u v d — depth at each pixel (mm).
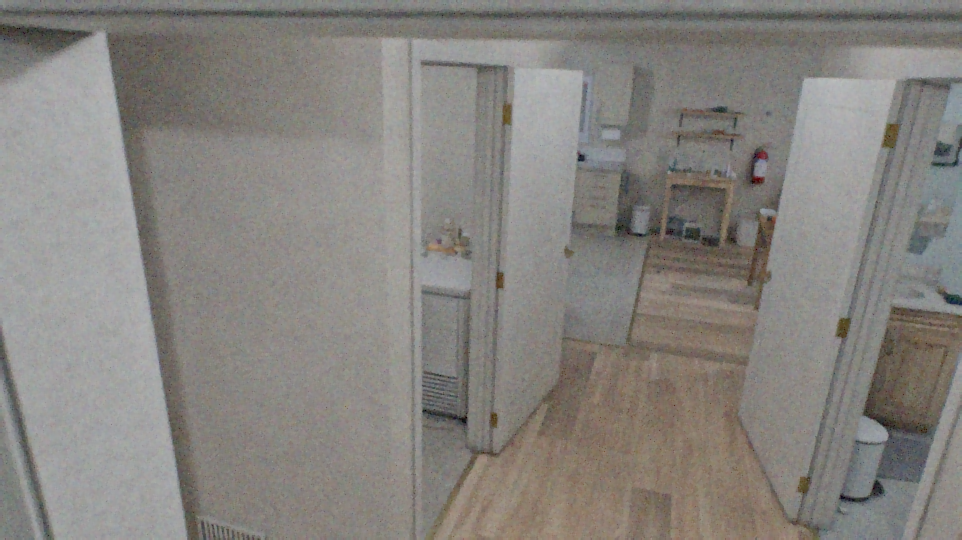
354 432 1973
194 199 1890
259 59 1668
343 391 1935
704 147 7464
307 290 1858
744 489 3024
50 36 435
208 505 2324
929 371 3387
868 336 2458
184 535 641
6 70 410
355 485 2044
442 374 3459
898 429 3595
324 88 1632
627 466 3171
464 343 3349
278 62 1652
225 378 2086
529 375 3458
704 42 326
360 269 1772
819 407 2604
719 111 7214
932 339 3331
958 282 3668
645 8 227
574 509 2845
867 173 2318
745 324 5059
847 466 2653
